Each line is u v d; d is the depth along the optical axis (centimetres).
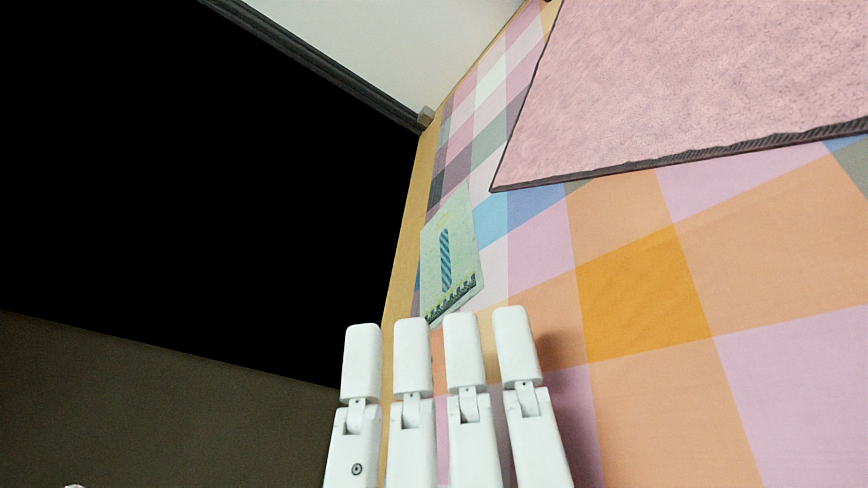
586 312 16.0
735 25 15.2
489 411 11.8
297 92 55.2
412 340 13.7
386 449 25.7
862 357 8.8
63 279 130.1
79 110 62.8
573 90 23.5
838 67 11.4
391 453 11.2
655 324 13.3
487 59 40.9
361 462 11.1
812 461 8.8
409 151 62.7
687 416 11.3
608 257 16.2
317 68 45.5
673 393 11.9
